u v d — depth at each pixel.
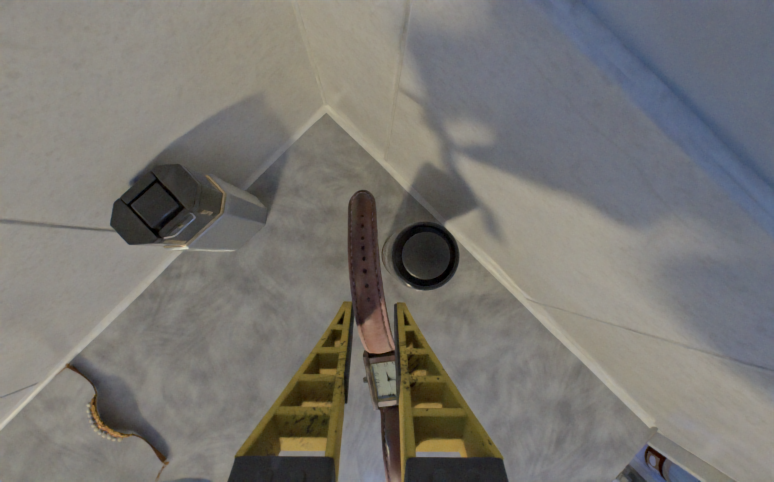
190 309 0.386
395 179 0.401
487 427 0.394
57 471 0.374
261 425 0.117
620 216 0.149
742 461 0.270
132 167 0.238
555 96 0.124
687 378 0.228
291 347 0.389
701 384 0.218
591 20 0.101
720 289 0.137
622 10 0.096
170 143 0.249
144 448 0.378
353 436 0.388
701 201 0.112
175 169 0.240
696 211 0.116
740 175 0.101
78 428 0.376
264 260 0.391
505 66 0.132
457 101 0.178
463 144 0.211
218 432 0.382
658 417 0.359
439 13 0.137
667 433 0.382
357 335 0.392
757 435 0.214
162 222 0.245
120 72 0.179
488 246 0.346
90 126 0.189
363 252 0.167
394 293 0.396
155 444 0.379
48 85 0.158
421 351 0.150
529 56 0.119
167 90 0.211
